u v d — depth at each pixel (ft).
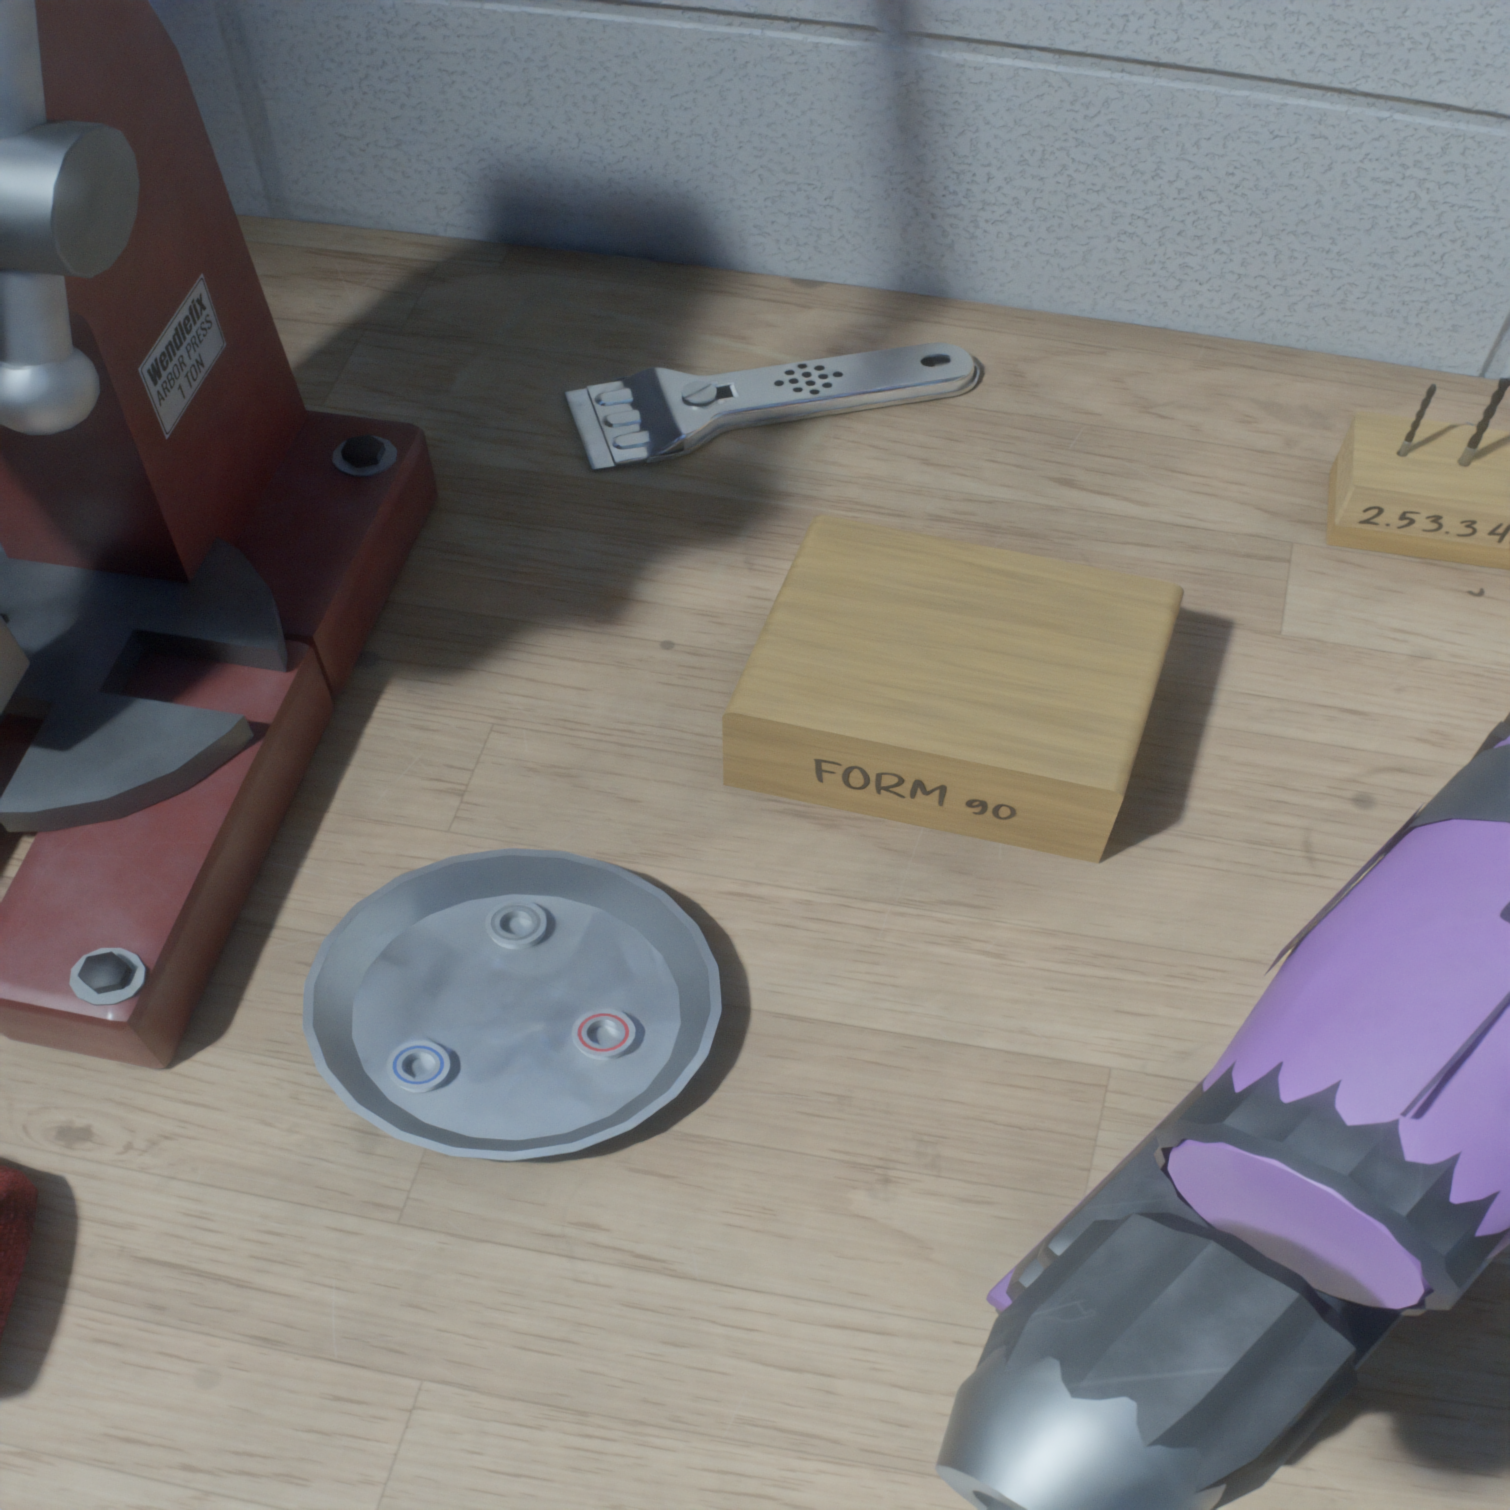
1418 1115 0.872
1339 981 0.932
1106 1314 0.845
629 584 1.954
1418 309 2.076
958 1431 0.850
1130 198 2.017
